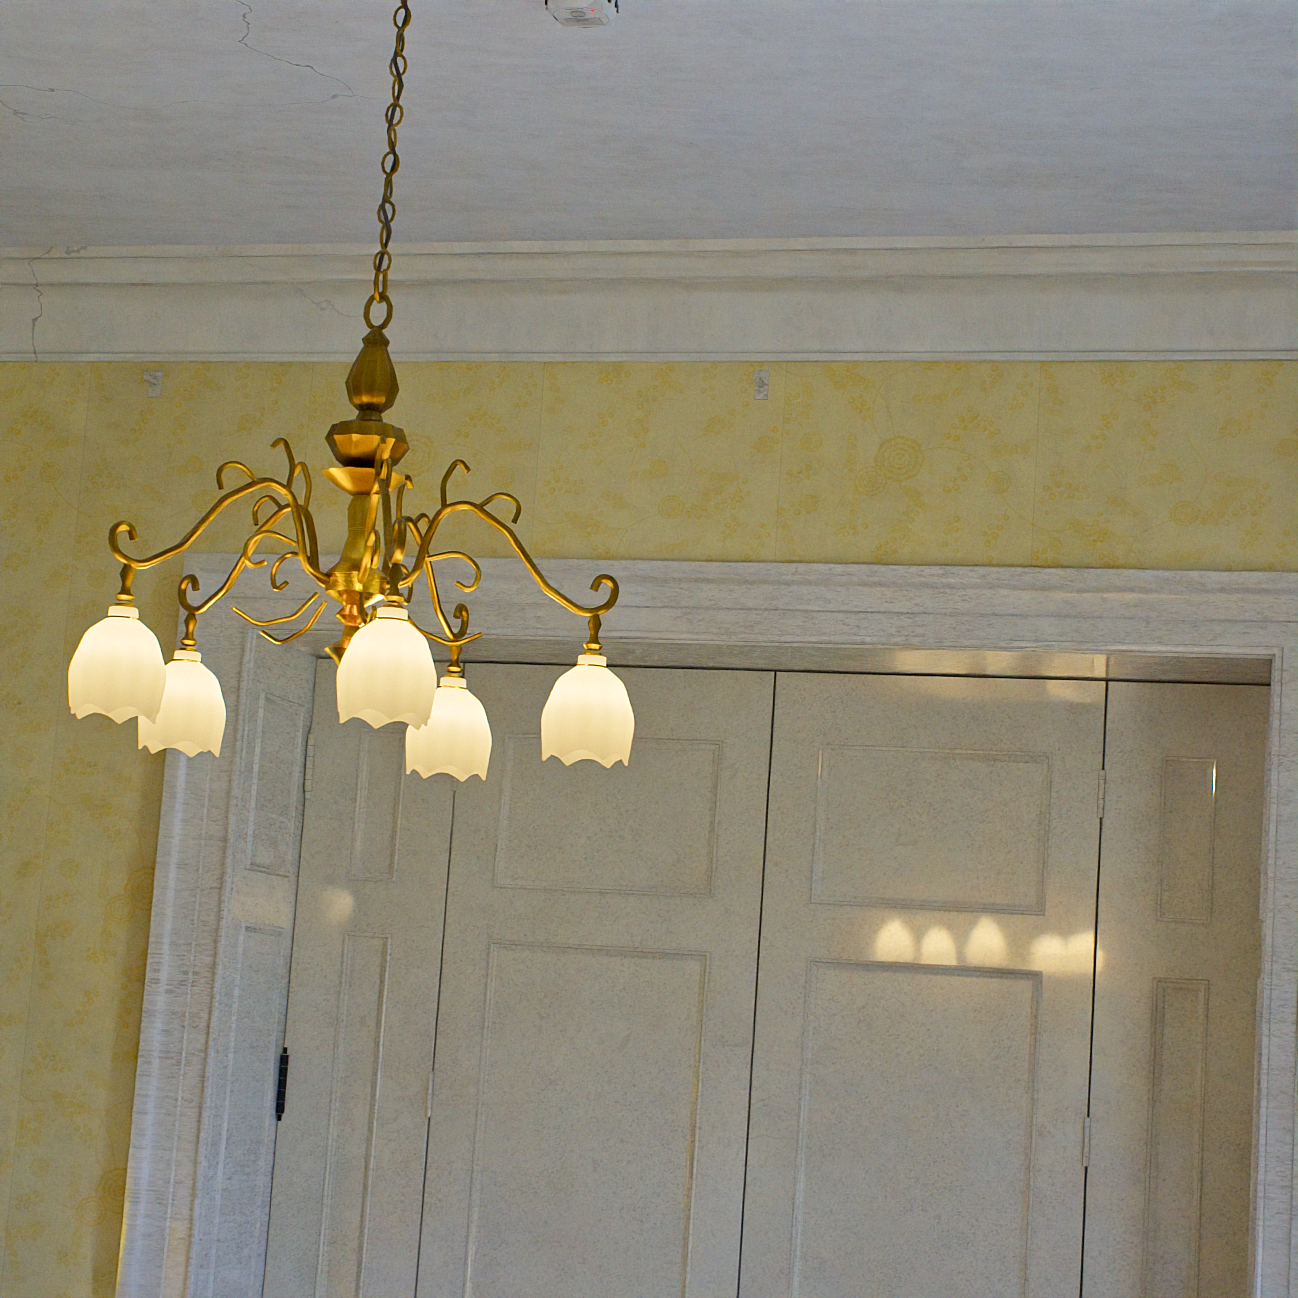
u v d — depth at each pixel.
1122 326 5.733
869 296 5.841
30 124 5.346
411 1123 6.249
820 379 5.903
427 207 5.696
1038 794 6.016
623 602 5.916
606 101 4.998
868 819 6.102
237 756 6.091
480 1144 6.207
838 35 4.608
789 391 5.917
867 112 4.964
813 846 6.112
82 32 4.834
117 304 6.296
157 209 5.839
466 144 5.286
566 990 6.216
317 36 4.774
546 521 6.012
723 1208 6.039
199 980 6.039
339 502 6.142
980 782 6.052
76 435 6.332
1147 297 5.696
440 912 6.307
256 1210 6.229
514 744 6.333
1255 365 5.673
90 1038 6.099
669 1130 6.108
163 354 6.291
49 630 6.274
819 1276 5.979
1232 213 5.393
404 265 6.007
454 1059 6.246
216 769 6.104
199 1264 5.956
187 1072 6.014
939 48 4.636
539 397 6.059
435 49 4.797
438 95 5.026
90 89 5.124
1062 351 5.769
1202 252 5.562
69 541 6.296
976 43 4.604
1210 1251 5.771
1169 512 5.672
